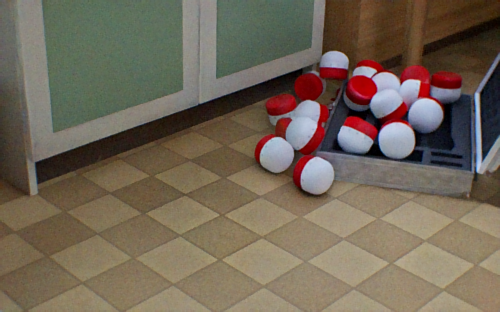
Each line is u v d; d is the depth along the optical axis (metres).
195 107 1.762
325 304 1.218
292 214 1.452
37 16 1.345
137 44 1.518
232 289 1.245
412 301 1.231
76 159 1.569
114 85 1.511
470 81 2.077
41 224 1.396
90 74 1.462
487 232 1.417
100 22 1.439
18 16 1.321
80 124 1.487
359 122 1.543
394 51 2.069
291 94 1.961
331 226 1.419
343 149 1.570
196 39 1.630
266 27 1.767
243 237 1.378
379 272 1.297
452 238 1.396
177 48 1.596
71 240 1.354
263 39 1.774
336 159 1.553
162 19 1.542
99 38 1.449
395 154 1.527
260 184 1.549
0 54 1.398
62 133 1.464
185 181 1.551
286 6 1.792
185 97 1.662
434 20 2.162
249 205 1.476
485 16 2.364
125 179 1.551
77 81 1.446
